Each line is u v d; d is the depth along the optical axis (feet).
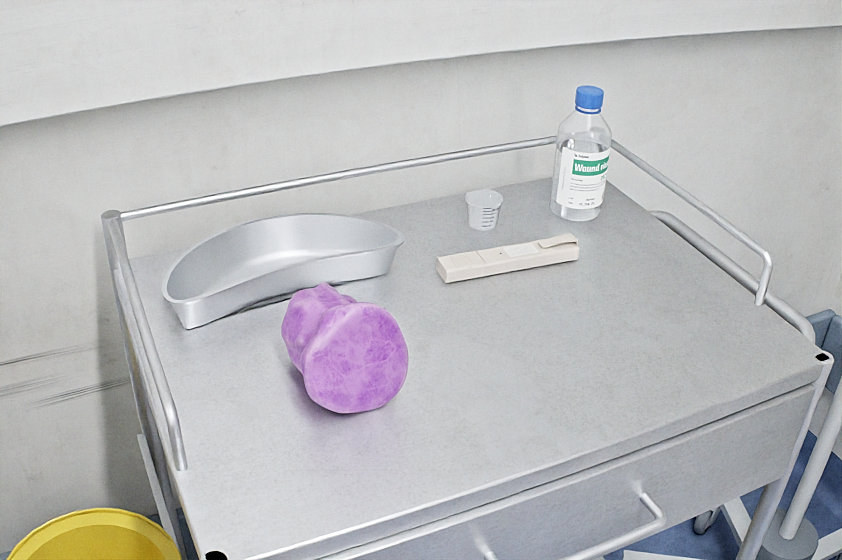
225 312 2.743
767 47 4.226
